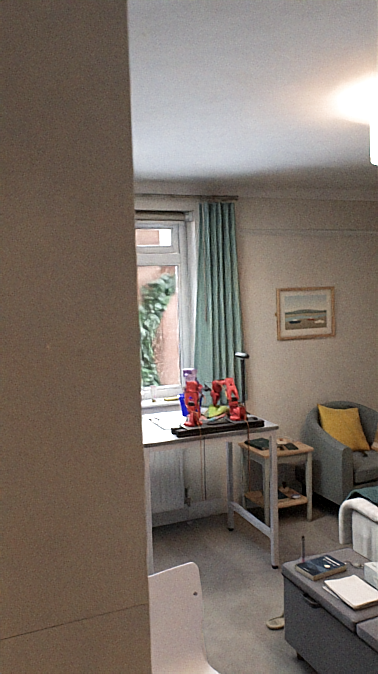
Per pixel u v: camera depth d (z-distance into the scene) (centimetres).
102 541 90.8
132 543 92.8
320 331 490.6
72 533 88.9
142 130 275.9
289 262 476.1
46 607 88.1
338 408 487.5
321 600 254.3
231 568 375.9
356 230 496.8
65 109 84.6
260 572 369.7
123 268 89.4
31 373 85.1
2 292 82.9
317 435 450.1
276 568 373.8
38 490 86.6
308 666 279.0
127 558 92.6
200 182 426.8
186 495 444.3
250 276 463.2
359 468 432.3
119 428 90.7
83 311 87.5
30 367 85.0
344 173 407.3
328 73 206.1
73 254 86.4
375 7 156.4
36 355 85.2
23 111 82.5
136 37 171.0
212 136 291.4
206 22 162.5
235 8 154.6
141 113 248.1
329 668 253.9
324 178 425.5
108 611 91.9
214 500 462.3
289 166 375.8
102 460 90.0
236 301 445.0
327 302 491.4
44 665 88.5
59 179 84.9
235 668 279.1
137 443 92.0
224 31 168.7
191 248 451.1
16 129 82.2
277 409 480.4
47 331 85.6
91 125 86.2
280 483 486.0
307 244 481.6
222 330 440.8
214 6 153.1
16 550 85.9
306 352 487.7
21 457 85.3
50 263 85.2
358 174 413.0
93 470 89.6
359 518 307.7
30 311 84.5
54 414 86.8
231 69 199.4
